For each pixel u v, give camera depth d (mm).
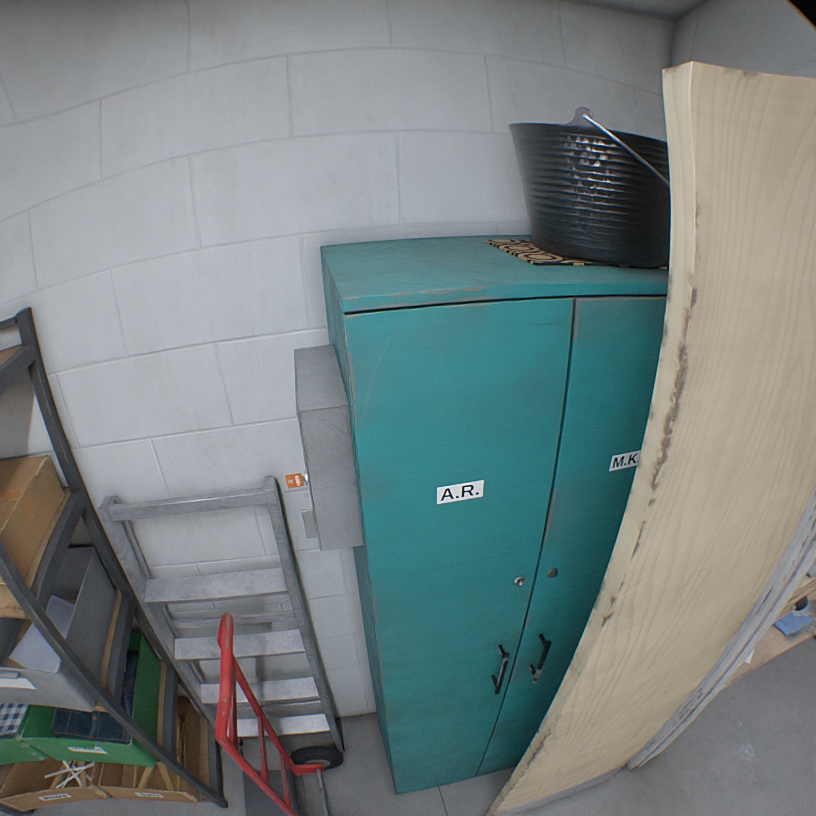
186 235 871
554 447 704
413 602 811
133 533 1179
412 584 788
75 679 821
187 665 1337
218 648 1286
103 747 942
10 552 734
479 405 646
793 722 1338
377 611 807
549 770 970
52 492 975
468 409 646
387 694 956
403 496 695
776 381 450
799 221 349
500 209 956
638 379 675
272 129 802
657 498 487
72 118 672
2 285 802
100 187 774
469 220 959
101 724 1056
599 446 721
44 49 596
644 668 729
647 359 661
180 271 904
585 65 794
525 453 699
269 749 1626
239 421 1085
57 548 870
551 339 617
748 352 418
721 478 503
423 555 759
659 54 780
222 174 828
